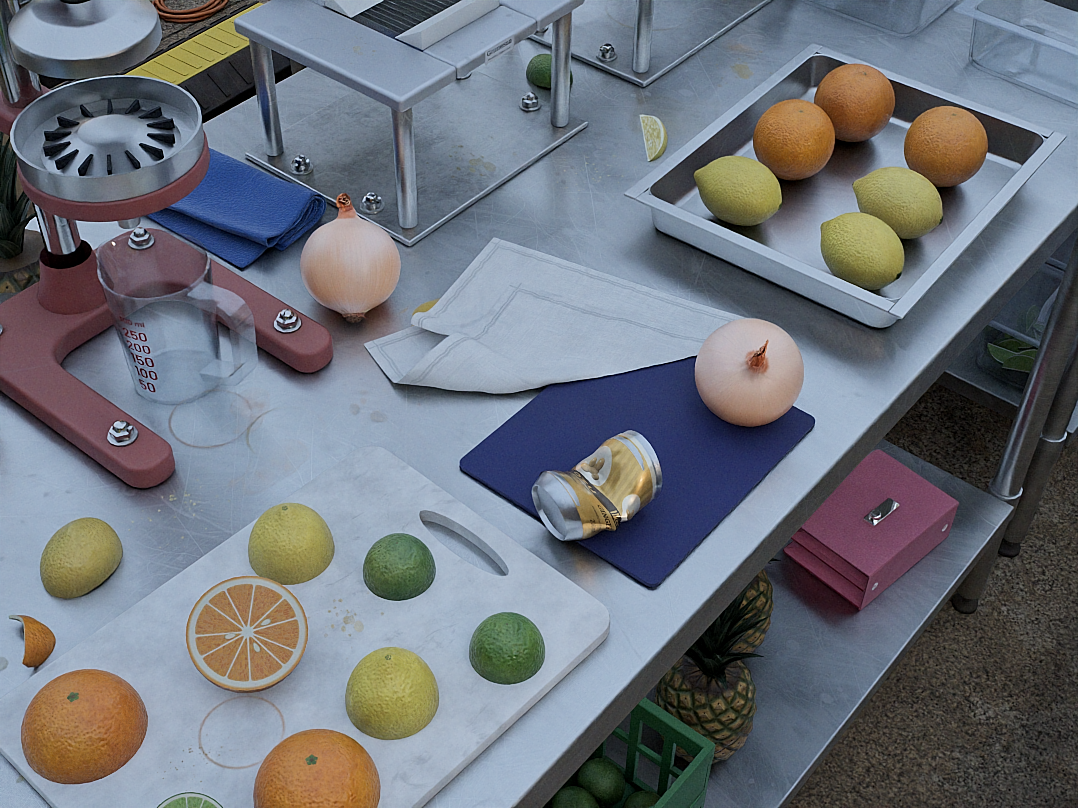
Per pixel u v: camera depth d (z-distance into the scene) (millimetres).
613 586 962
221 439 1058
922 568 1820
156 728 864
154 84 1007
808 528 1775
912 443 2334
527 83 1422
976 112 1325
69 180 920
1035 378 1768
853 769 1893
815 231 1247
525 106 1375
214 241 1225
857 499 1811
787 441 1058
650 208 1273
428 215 1251
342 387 1100
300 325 1116
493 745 872
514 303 1171
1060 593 2113
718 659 1503
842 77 1305
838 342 1146
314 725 867
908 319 1168
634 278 1201
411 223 1234
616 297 1180
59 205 936
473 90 1400
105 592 953
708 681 1532
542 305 1170
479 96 1392
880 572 1740
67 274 1108
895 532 1772
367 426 1070
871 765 1898
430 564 944
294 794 800
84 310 1125
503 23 1224
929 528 1782
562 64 1309
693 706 1529
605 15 1511
